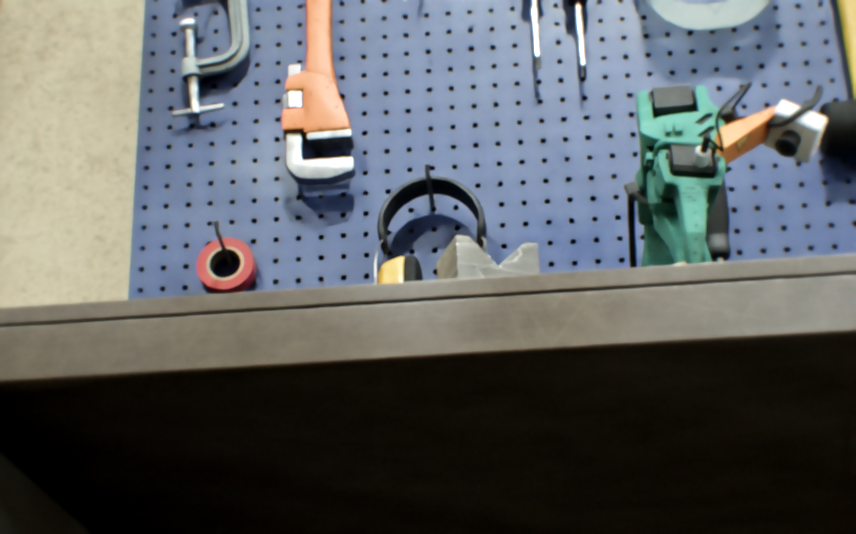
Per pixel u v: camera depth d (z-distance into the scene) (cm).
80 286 171.1
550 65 174.5
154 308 84.0
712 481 116.0
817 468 113.7
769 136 113.2
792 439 107.1
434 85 174.8
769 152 167.5
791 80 170.9
